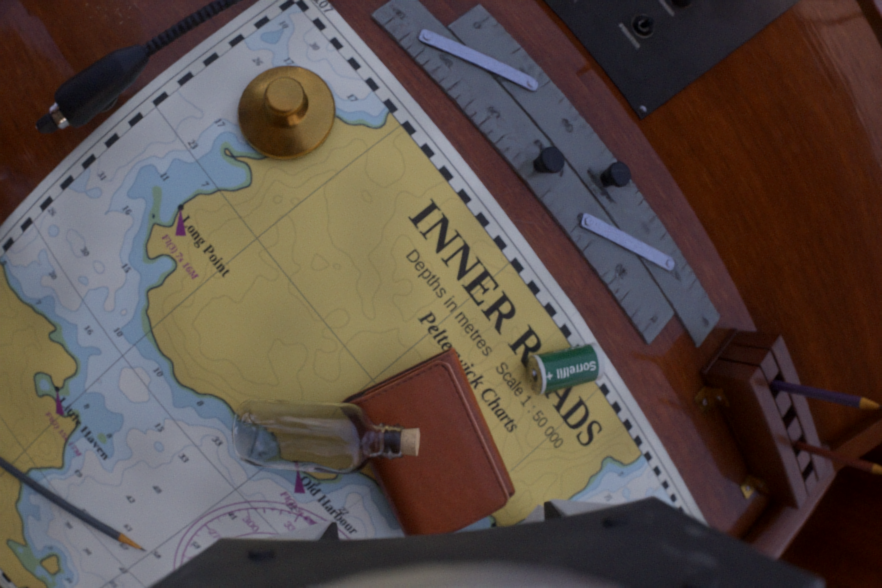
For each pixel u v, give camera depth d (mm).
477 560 94
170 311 320
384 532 335
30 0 304
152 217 319
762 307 365
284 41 329
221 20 324
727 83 312
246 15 324
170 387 319
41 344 308
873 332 313
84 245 313
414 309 338
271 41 327
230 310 325
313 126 318
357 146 334
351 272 334
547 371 320
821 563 723
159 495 317
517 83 341
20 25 304
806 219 319
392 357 336
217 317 324
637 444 359
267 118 311
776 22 270
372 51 336
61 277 310
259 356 327
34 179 308
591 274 353
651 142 360
